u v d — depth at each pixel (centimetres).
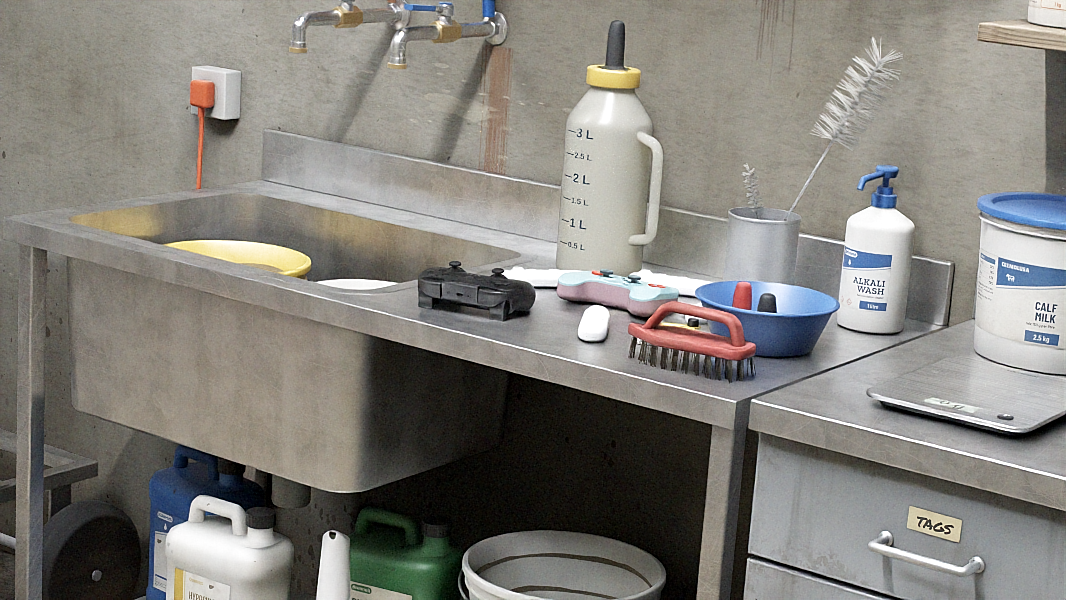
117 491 394.2
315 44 347.5
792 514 235.8
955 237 283.2
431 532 306.3
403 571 304.9
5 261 403.9
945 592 225.6
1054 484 213.3
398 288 283.8
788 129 296.2
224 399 298.4
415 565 304.5
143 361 307.4
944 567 220.5
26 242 310.5
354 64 343.0
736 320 248.7
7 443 391.2
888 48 285.0
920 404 229.8
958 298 284.2
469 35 317.9
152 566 338.0
